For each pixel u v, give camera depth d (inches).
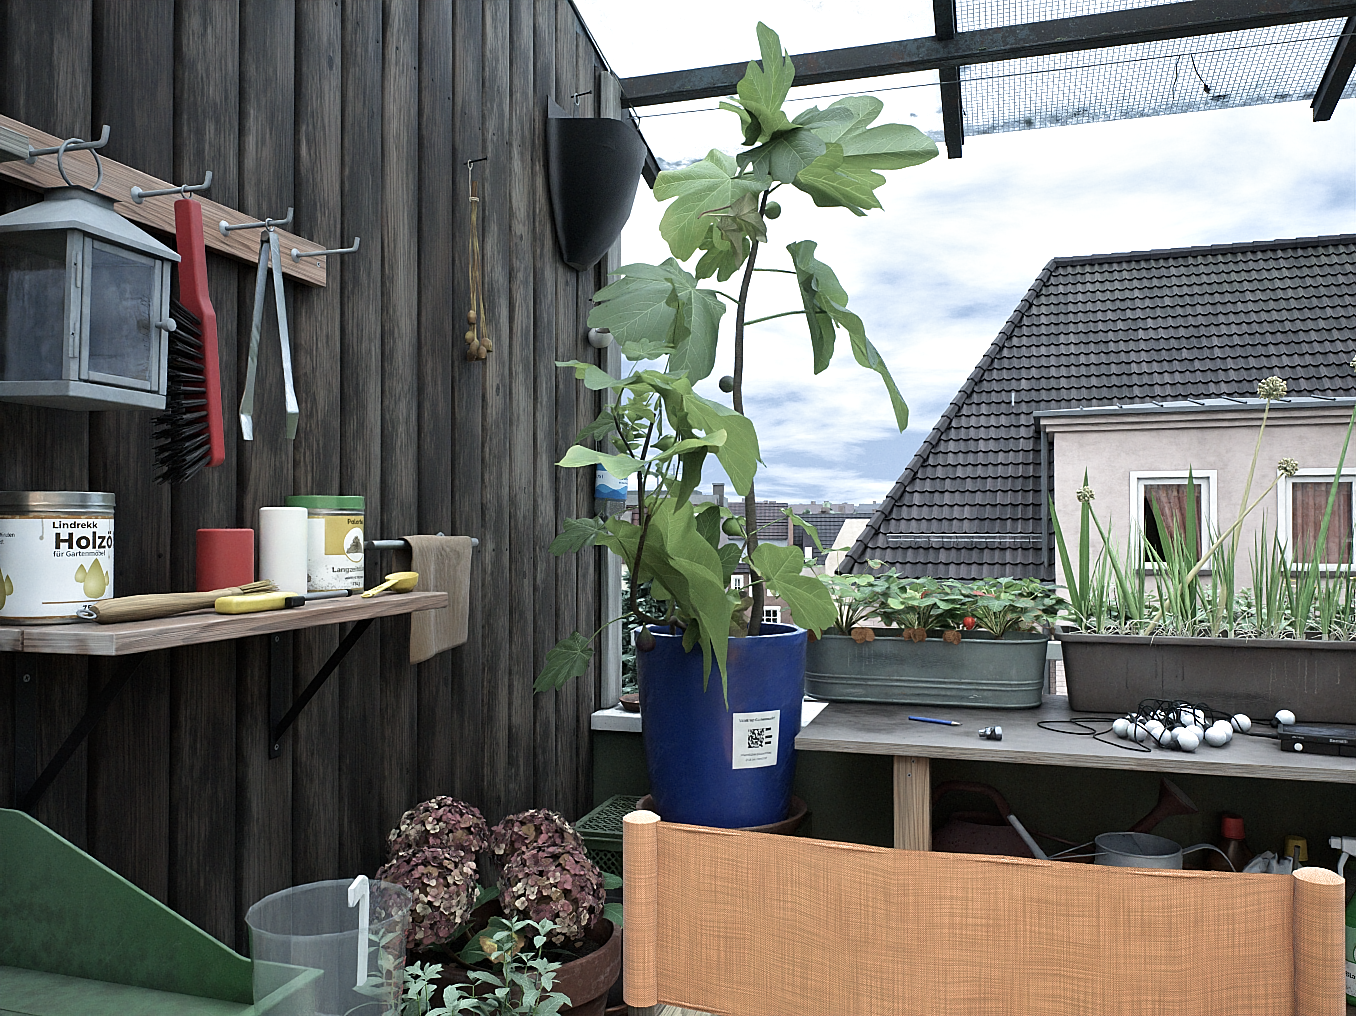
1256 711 76.86
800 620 76.91
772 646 77.18
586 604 92.60
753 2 90.41
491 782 75.47
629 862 38.30
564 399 88.33
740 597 74.83
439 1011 44.20
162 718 46.05
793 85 95.98
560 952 57.09
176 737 47.17
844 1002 35.78
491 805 75.44
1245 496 80.80
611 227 88.31
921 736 71.28
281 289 47.85
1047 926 33.89
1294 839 75.20
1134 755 65.33
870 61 92.79
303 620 42.83
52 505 36.41
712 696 76.46
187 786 47.49
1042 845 82.81
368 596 49.49
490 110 76.05
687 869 37.94
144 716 44.95
